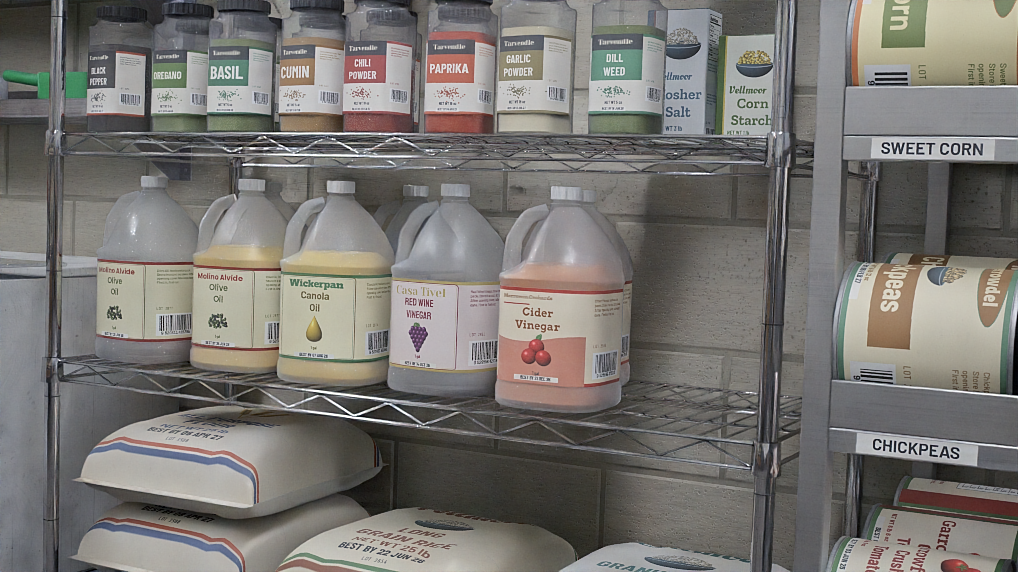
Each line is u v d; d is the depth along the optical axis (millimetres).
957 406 1317
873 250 1930
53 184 2100
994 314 1300
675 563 1897
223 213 2567
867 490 1991
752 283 2066
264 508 2029
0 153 2855
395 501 2400
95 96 2100
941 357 1318
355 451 2257
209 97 1986
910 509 1566
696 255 2109
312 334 1921
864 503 1997
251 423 2180
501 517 2293
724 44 1897
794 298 2035
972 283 1332
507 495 2286
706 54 1913
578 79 2196
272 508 2052
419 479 2370
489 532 2042
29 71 2804
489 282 1862
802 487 1395
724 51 1897
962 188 1911
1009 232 1885
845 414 1371
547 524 2251
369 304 1925
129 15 2093
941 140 1316
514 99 1743
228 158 2480
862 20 1346
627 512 2179
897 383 1350
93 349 2338
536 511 2260
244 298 2011
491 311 1870
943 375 1322
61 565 2309
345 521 2251
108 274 2111
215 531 2058
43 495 2135
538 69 1724
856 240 1986
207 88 1992
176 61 2036
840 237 1377
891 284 1364
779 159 1534
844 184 1379
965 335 1306
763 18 2043
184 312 2127
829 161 1370
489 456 2300
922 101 1323
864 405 1361
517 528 2077
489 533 2036
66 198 2768
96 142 2717
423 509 2201
